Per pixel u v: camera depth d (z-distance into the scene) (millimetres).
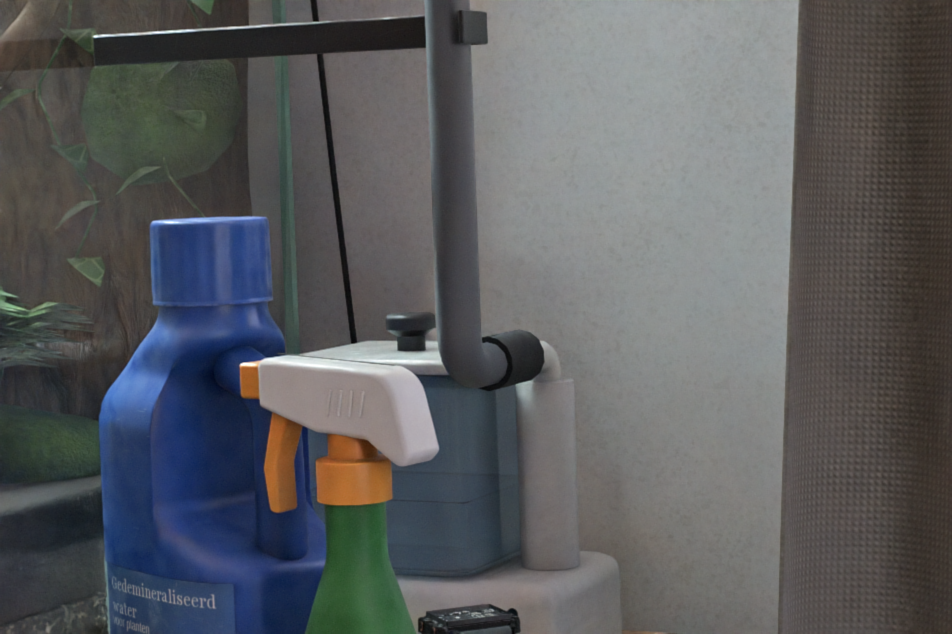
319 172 1445
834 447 984
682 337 1348
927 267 971
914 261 976
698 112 1331
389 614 968
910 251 977
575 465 1190
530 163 1381
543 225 1381
